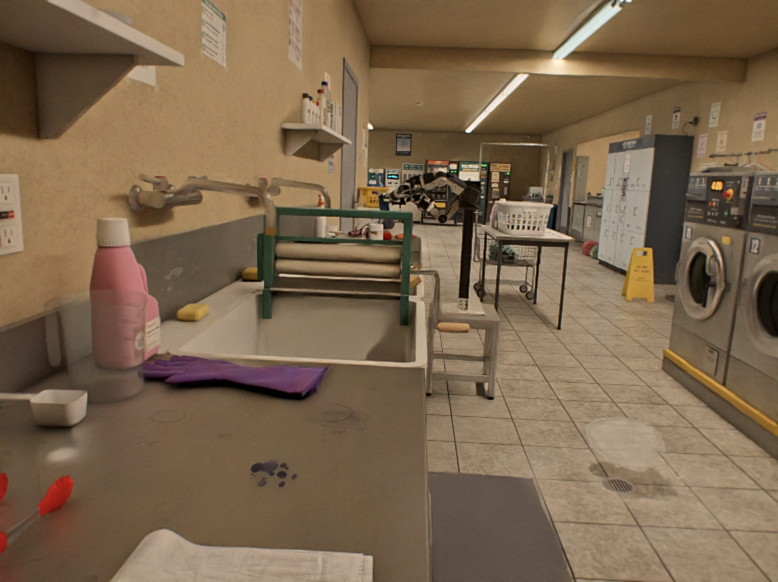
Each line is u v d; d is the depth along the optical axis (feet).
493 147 55.948
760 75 19.695
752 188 10.173
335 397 2.926
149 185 4.269
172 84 4.574
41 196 3.031
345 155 15.585
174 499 1.951
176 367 3.143
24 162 2.883
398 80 28.391
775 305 10.176
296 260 5.743
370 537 1.787
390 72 26.346
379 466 2.236
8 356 2.737
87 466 2.142
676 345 12.817
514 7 15.886
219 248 5.758
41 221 3.042
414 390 3.065
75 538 1.717
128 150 3.931
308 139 8.495
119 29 2.477
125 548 1.683
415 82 28.785
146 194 4.017
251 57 6.645
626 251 27.330
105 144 3.635
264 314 5.688
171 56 3.011
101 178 3.609
